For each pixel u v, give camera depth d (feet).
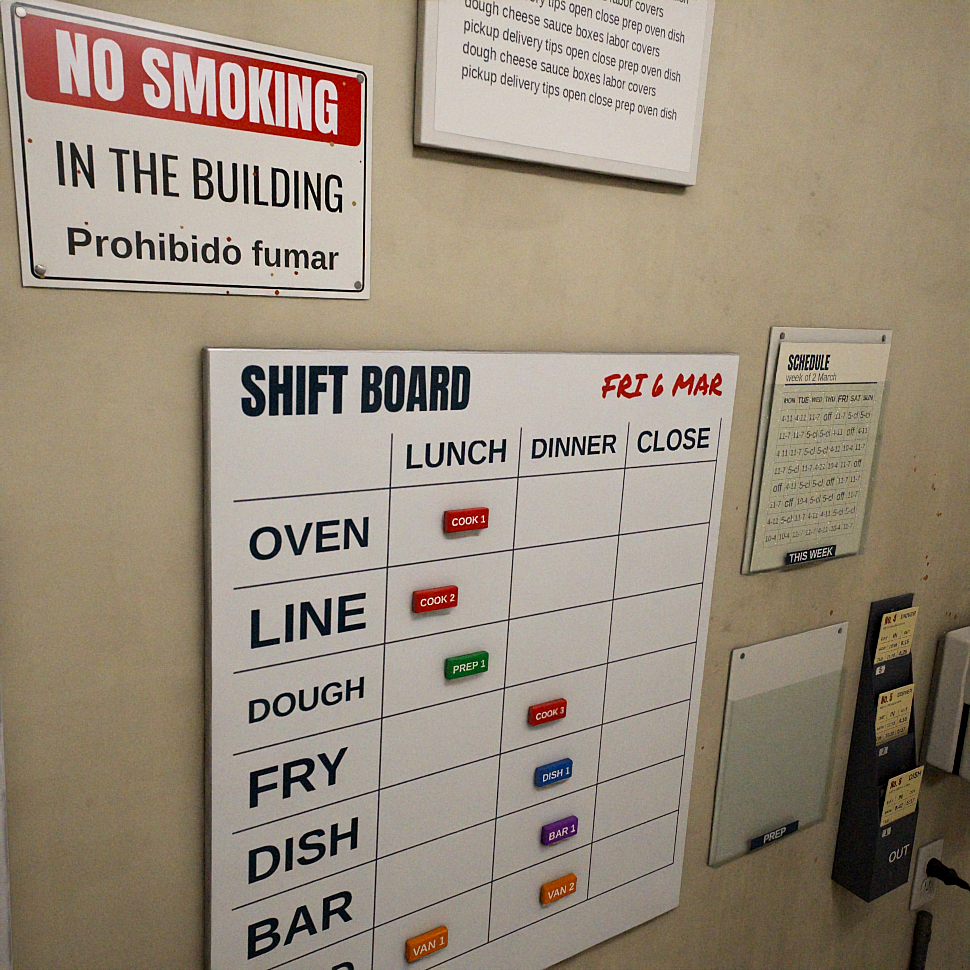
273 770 2.615
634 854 3.611
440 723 2.924
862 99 3.509
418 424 2.647
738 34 3.090
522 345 2.855
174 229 2.200
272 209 2.322
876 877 4.423
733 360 3.345
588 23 2.691
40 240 2.049
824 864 4.524
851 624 4.230
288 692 2.589
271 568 2.480
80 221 2.085
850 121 3.498
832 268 3.623
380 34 2.395
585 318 2.975
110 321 2.169
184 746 2.497
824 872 4.539
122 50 2.065
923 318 4.040
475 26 2.490
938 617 4.657
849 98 3.467
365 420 2.547
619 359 3.032
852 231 3.643
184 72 2.144
